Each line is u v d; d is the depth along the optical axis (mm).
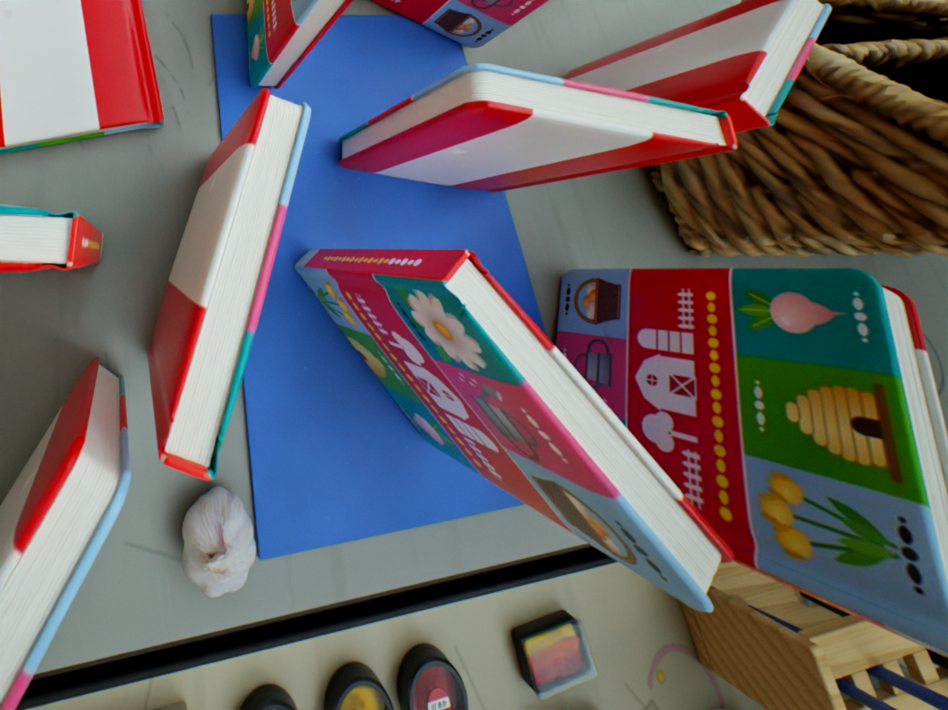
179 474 350
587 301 415
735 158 436
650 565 209
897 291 278
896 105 339
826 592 238
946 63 459
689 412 316
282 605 332
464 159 363
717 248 460
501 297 230
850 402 257
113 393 305
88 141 427
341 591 340
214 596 304
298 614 333
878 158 351
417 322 264
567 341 414
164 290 393
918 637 211
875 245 369
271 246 220
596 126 274
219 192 261
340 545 350
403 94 493
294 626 366
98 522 181
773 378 289
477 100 274
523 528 373
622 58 463
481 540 366
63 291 380
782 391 282
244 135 248
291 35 354
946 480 235
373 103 484
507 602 387
